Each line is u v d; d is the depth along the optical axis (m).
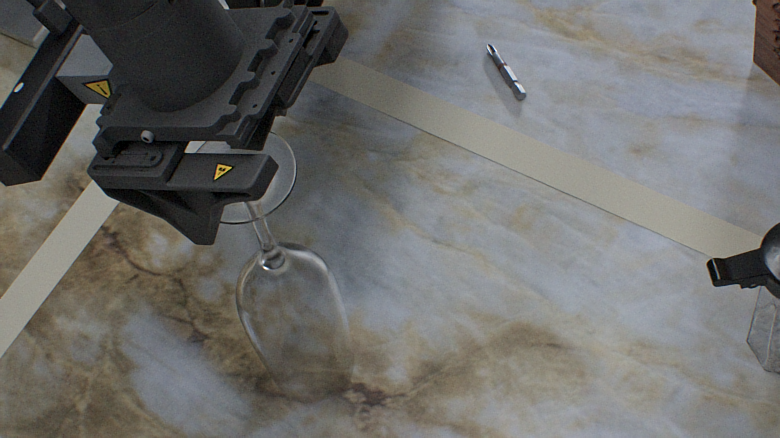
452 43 1.213
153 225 1.168
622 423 1.055
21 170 0.868
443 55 1.209
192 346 1.118
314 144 1.185
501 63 1.191
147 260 1.154
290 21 0.846
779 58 1.142
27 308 1.147
